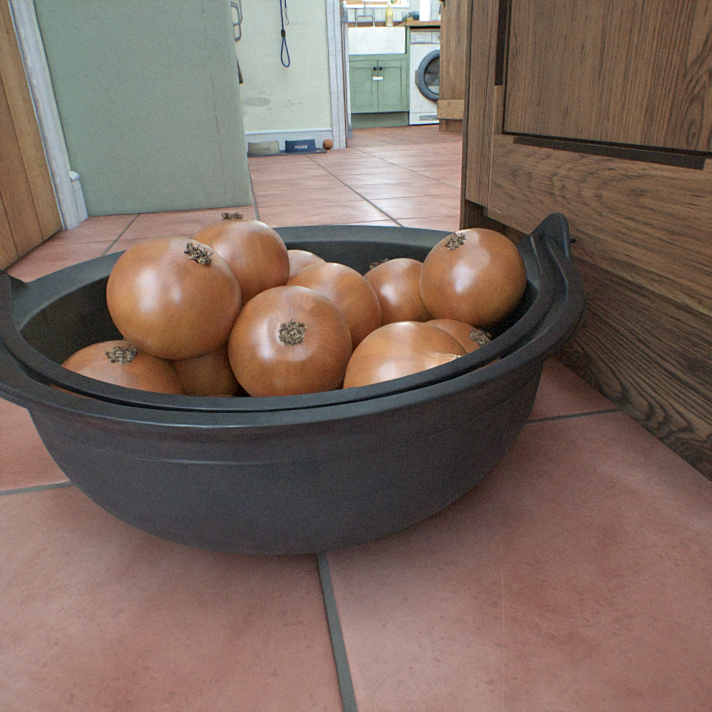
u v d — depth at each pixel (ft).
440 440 0.960
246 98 10.694
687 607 1.050
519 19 1.736
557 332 0.961
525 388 1.097
